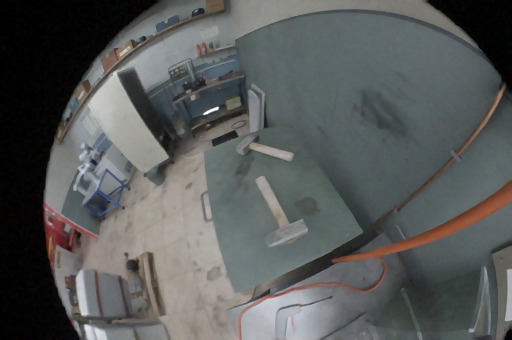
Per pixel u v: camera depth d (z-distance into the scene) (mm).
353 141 531
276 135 683
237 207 504
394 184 427
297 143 653
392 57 179
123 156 1520
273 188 539
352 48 254
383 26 110
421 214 351
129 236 1289
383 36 141
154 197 1580
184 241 1325
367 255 189
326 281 438
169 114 1790
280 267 417
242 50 1144
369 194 580
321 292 423
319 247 445
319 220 484
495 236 99
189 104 1888
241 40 974
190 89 1484
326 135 688
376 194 537
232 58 1508
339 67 359
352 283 432
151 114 1176
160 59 775
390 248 140
